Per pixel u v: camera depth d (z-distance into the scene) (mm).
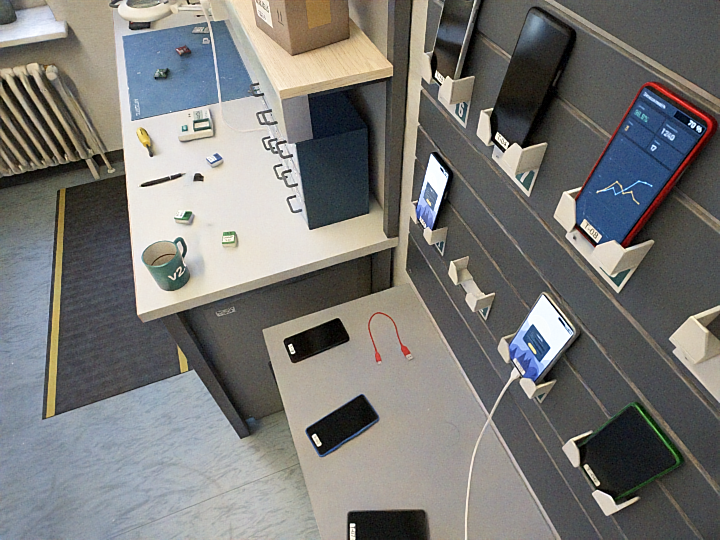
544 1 467
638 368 488
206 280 1105
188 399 1864
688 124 348
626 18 382
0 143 2468
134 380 1916
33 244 2434
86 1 2234
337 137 1022
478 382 924
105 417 1822
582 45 433
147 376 1926
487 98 604
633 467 517
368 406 991
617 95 413
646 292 448
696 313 402
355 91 1185
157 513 1599
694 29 334
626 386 514
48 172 2767
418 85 830
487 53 575
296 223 1224
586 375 578
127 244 2415
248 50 1015
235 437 1762
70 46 2345
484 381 893
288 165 1207
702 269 384
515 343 677
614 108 420
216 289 1087
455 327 954
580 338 567
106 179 2760
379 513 859
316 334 1109
